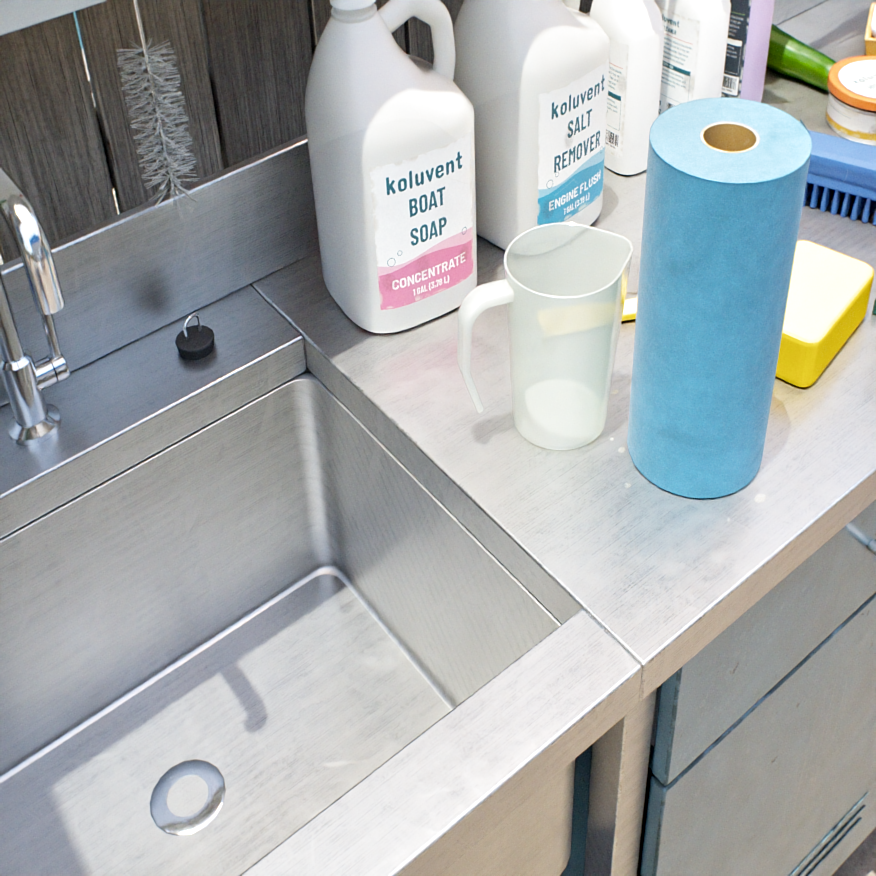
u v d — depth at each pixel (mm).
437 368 1113
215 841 1086
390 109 1035
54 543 1068
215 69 1292
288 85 1366
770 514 949
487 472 1002
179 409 1099
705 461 941
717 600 885
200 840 1087
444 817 760
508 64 1133
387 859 740
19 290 1061
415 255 1113
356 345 1147
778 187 806
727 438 929
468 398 1078
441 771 786
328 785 1124
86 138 1225
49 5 974
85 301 1111
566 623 875
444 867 773
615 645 858
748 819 1203
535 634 971
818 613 1075
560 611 921
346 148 1046
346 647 1248
